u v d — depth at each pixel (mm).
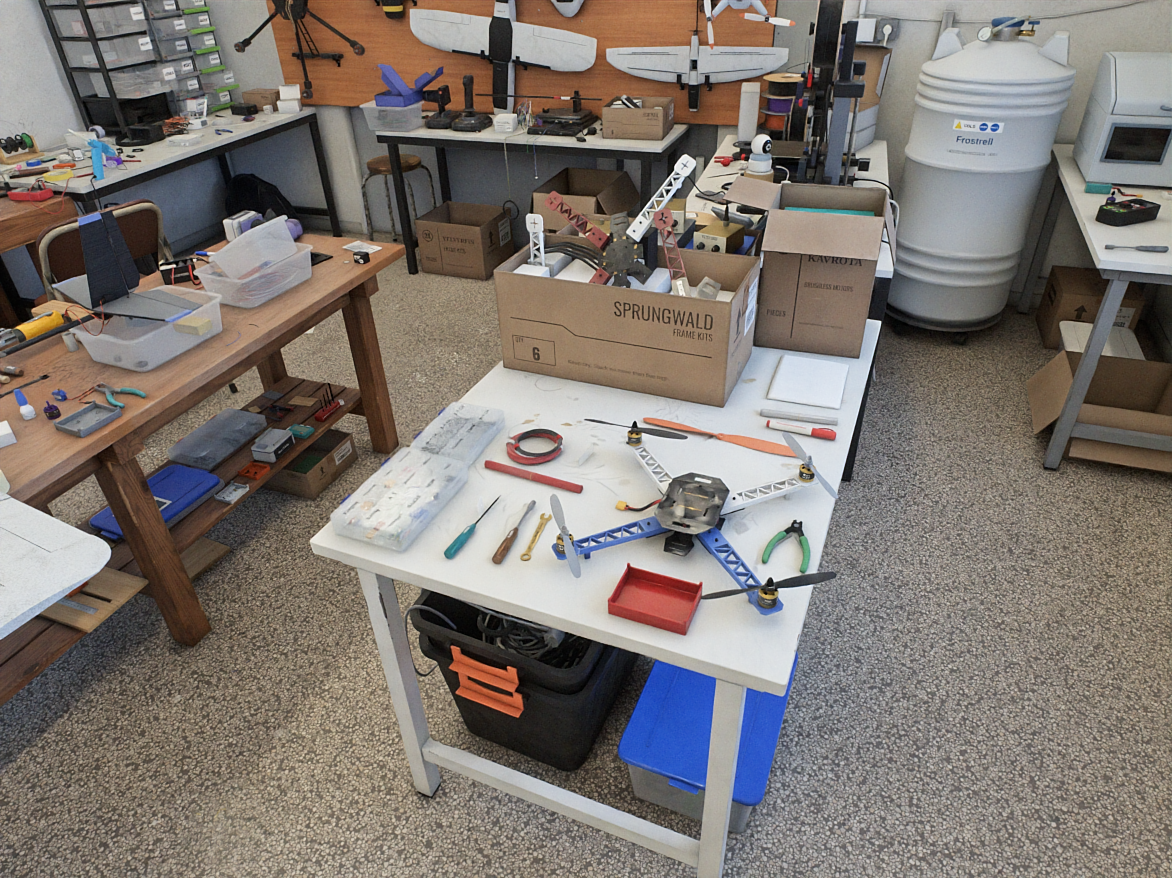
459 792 1727
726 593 1083
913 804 1672
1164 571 2227
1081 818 1635
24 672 1753
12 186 3302
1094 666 1958
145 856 1628
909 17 3260
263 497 2645
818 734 1821
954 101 2888
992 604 2142
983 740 1795
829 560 2306
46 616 1878
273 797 1730
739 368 1686
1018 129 2859
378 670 2016
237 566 2362
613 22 3648
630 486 1401
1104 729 1809
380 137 3894
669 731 1641
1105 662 1968
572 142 3560
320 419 2596
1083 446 2575
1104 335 2349
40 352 1993
